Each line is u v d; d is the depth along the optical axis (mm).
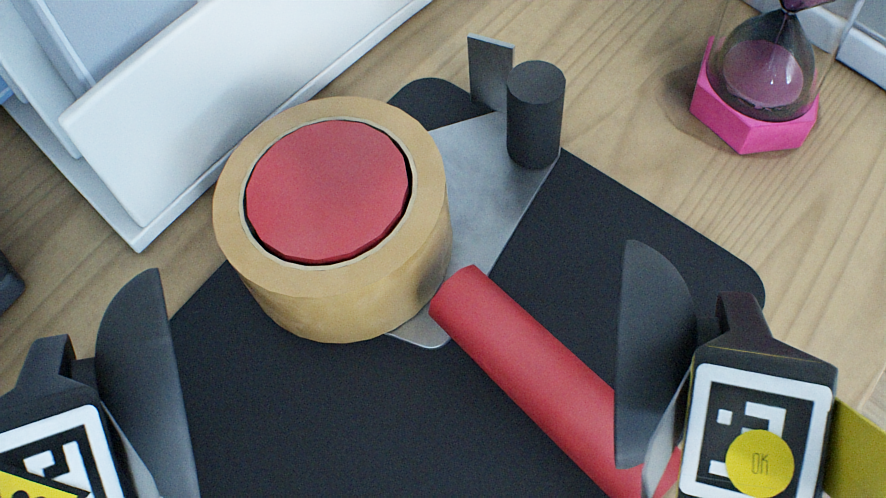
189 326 329
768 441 88
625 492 261
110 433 93
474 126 376
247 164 306
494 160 367
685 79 400
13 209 361
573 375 275
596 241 351
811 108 362
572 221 355
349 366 322
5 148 381
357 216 292
